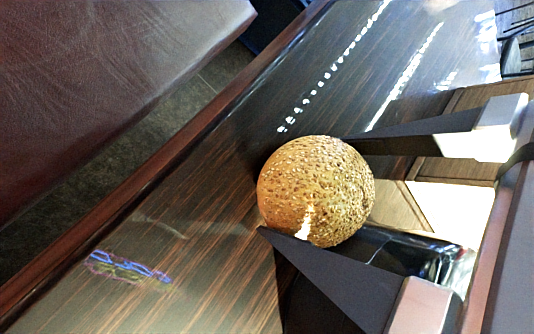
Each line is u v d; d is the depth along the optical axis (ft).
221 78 3.077
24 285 0.282
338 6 0.508
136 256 0.318
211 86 3.006
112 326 0.311
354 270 0.270
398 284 0.240
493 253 0.234
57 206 2.248
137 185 0.329
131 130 2.530
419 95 0.779
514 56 5.739
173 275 0.349
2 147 0.953
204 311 0.385
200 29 1.343
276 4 2.550
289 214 0.366
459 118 0.382
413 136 0.402
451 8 0.844
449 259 0.419
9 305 0.265
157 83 1.241
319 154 0.379
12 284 0.306
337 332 0.407
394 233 0.513
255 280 0.442
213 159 0.369
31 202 1.077
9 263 2.117
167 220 0.336
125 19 1.145
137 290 0.323
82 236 0.298
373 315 0.231
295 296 0.481
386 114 0.670
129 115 1.192
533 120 0.330
